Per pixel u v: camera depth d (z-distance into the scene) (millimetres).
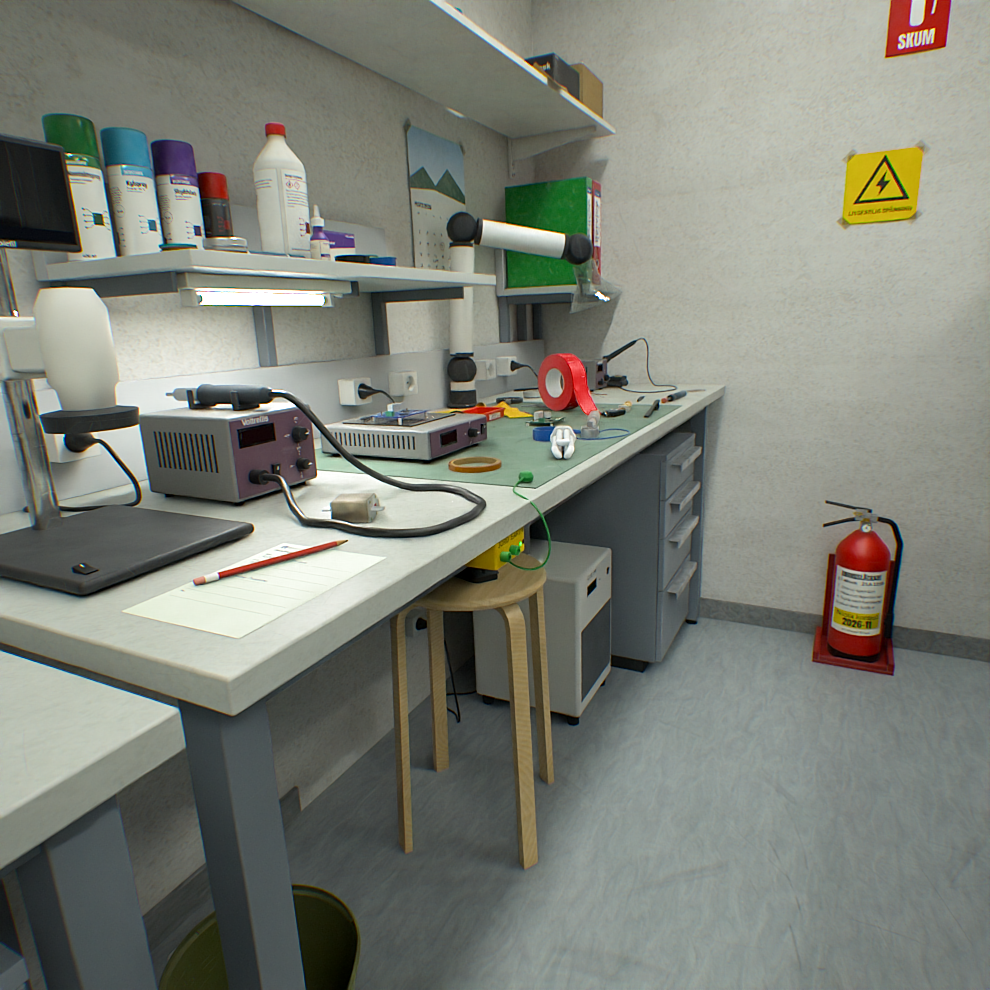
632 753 1838
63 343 699
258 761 598
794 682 2159
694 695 2106
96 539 785
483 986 1209
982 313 2026
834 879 1409
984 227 1975
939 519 2208
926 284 2070
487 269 2266
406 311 1878
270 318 1399
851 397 2236
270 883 625
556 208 2176
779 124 2140
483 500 924
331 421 1592
